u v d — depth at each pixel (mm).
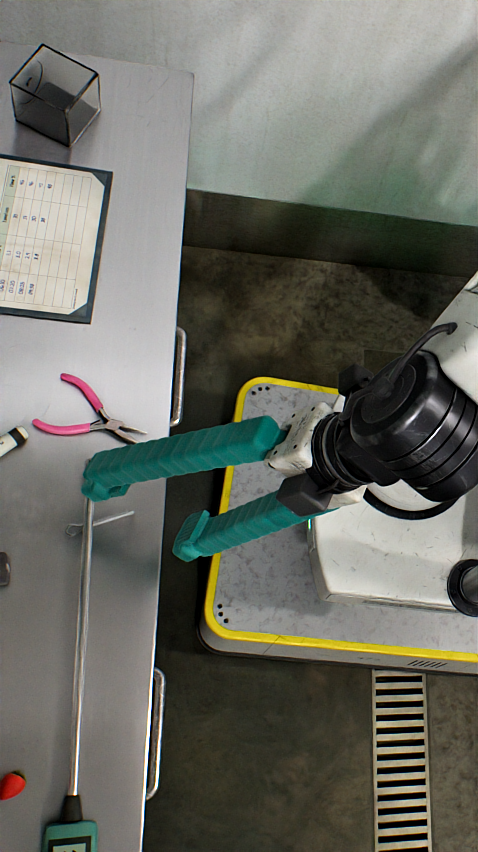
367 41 1649
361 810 1899
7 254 1163
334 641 1729
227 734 1872
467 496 1525
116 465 916
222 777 1840
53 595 1042
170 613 1921
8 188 1195
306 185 2038
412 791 1944
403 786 1942
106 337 1169
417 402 678
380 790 1925
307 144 1907
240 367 2165
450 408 694
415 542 1468
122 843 976
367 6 1573
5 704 988
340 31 1623
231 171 1976
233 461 832
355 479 767
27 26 1569
